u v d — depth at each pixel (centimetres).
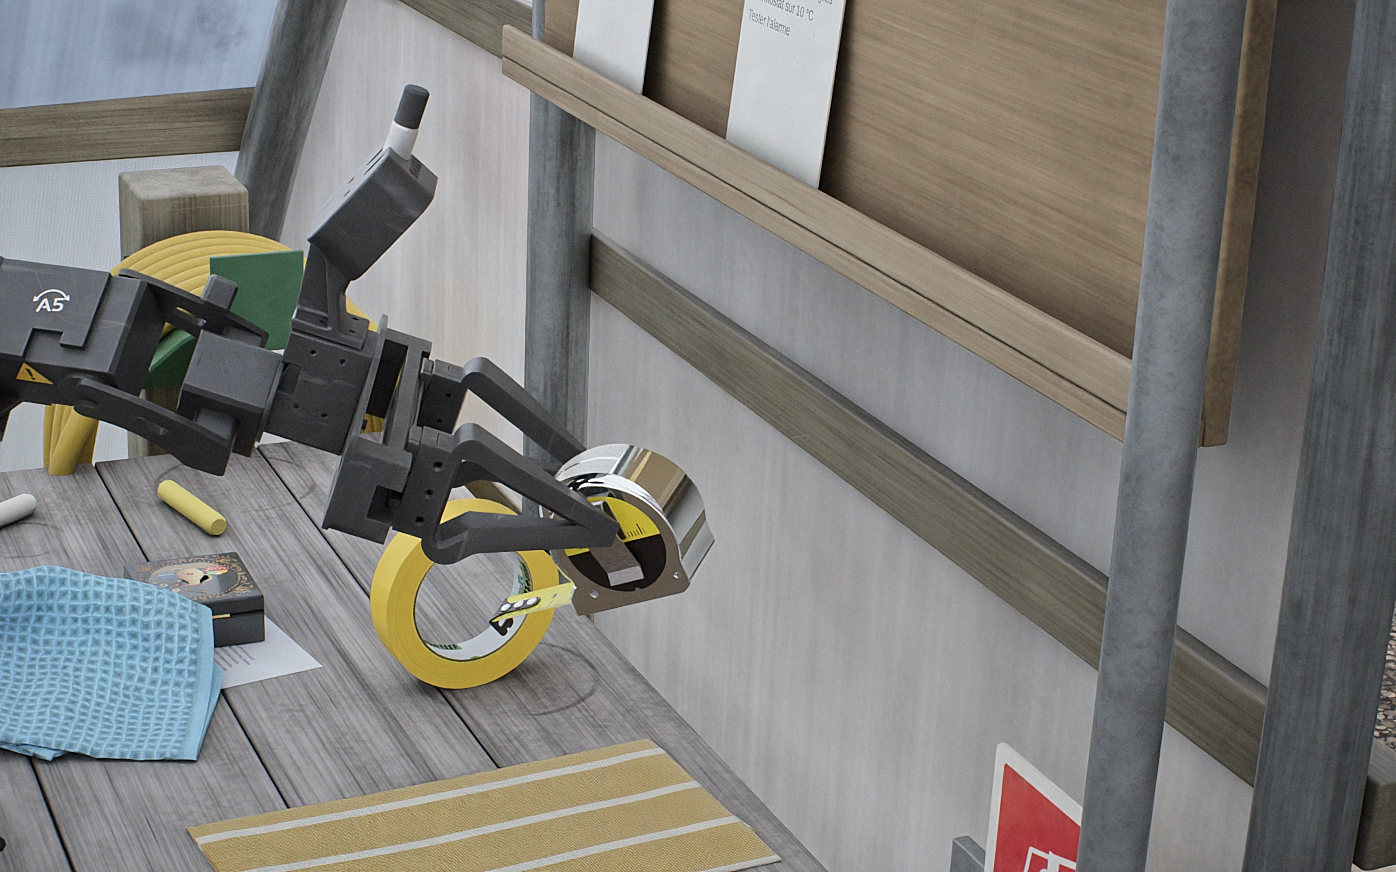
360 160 216.1
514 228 180.5
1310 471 89.2
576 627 157.1
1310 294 95.9
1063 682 116.4
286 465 182.1
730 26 128.1
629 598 100.7
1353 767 92.2
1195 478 104.7
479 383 101.7
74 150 227.5
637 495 97.8
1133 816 92.2
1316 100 94.2
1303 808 92.6
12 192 233.7
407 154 94.9
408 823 131.5
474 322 191.6
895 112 112.7
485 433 95.5
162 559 164.4
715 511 152.0
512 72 151.3
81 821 130.3
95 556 164.3
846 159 117.7
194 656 145.1
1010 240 104.5
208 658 145.3
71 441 177.6
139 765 136.7
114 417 96.6
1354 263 85.7
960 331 103.7
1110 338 98.2
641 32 136.3
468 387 101.7
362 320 98.2
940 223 109.9
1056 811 107.2
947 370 123.6
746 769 152.0
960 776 126.7
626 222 160.1
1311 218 95.4
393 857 128.0
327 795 134.5
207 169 200.8
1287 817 93.1
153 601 146.1
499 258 184.5
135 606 145.4
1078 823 105.5
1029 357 99.1
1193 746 106.8
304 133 229.8
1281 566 99.6
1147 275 85.6
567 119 159.4
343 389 96.8
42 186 233.2
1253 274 99.3
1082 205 99.1
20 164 225.8
